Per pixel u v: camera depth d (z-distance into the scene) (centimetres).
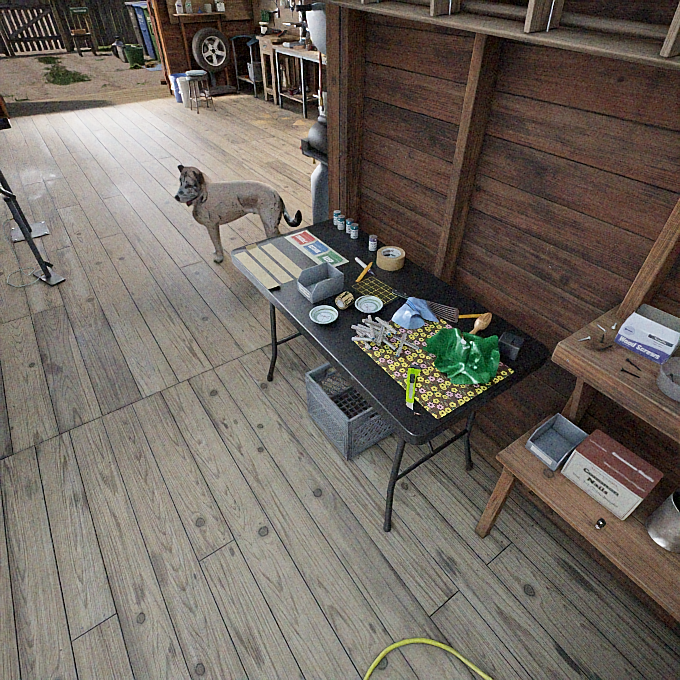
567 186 121.2
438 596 146.5
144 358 235.7
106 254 320.9
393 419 112.6
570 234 125.8
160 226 355.3
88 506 171.2
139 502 172.3
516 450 132.4
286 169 455.1
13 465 185.0
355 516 167.9
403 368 125.6
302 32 588.0
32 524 165.5
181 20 657.2
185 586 148.9
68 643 136.3
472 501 172.6
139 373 227.0
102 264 310.2
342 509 170.0
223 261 313.1
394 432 198.1
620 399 97.9
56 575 151.6
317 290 147.7
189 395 215.3
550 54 111.9
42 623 140.5
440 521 166.3
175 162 471.7
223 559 155.7
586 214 120.4
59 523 165.8
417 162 165.4
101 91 743.5
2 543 160.0
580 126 112.4
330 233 189.6
